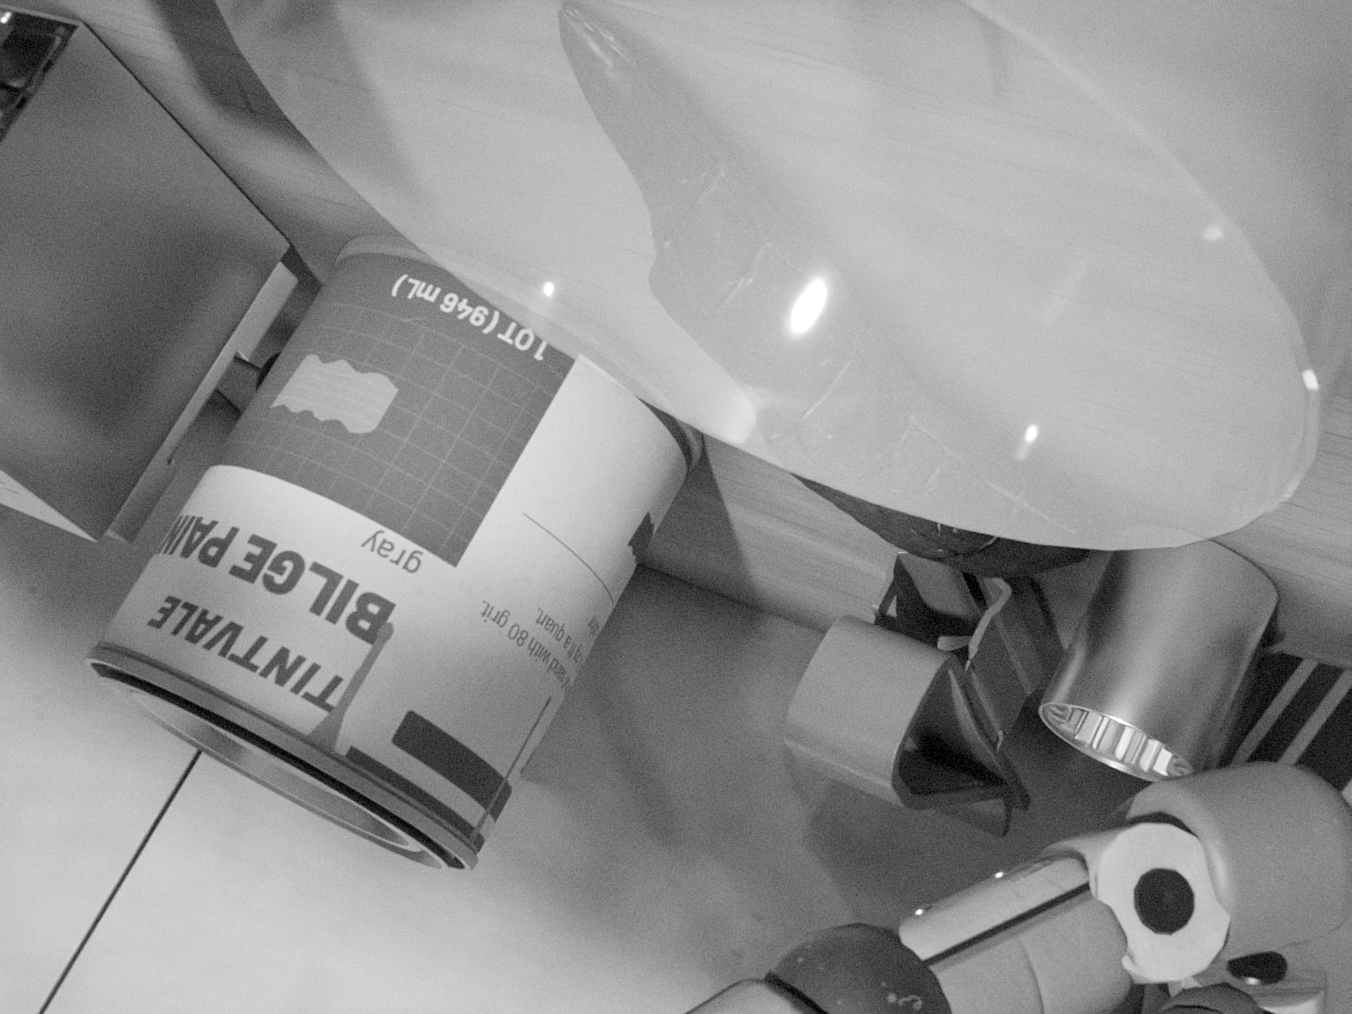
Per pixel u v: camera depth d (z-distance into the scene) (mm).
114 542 764
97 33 488
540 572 497
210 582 482
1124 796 602
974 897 184
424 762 480
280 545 481
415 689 478
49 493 513
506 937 643
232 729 471
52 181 489
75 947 690
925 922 181
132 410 528
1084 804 605
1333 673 456
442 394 491
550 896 645
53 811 718
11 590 769
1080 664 439
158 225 518
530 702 504
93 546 766
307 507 484
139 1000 673
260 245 548
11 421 498
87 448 519
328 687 471
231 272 542
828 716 471
